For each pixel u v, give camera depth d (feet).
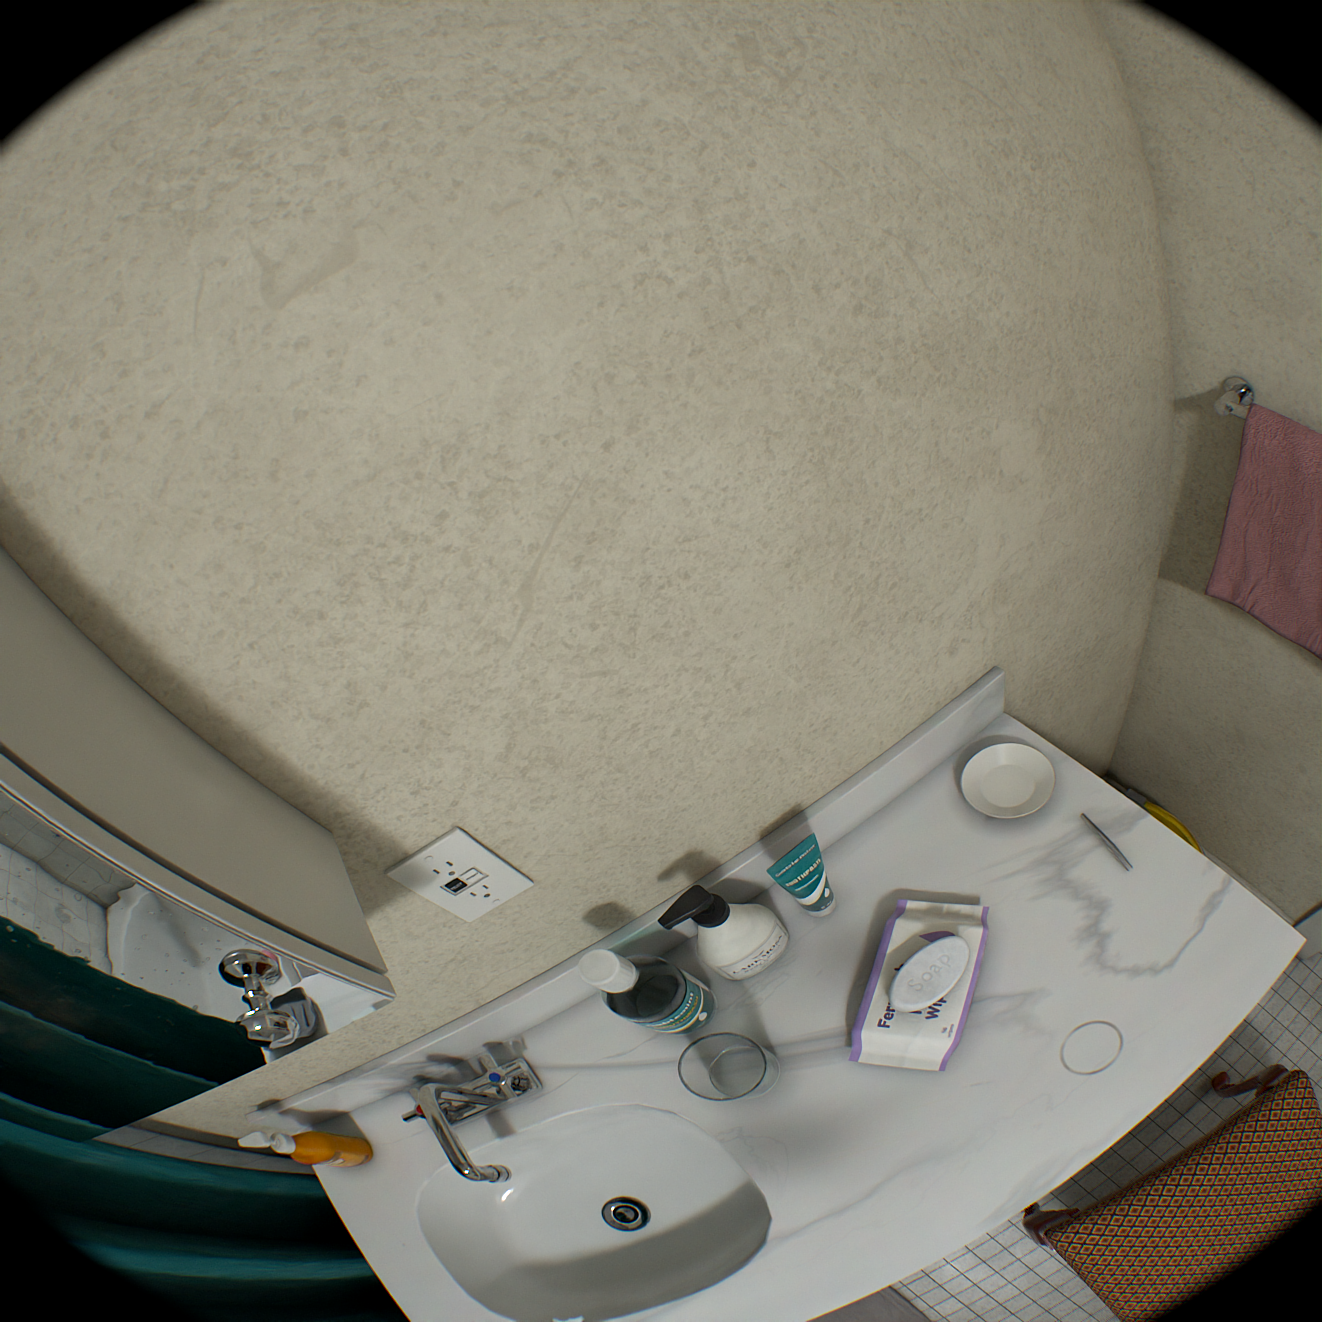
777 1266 1.389
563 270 1.007
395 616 1.245
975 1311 2.137
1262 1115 1.701
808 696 2.013
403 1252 1.610
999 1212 1.317
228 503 0.960
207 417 0.859
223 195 0.637
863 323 1.357
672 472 1.365
